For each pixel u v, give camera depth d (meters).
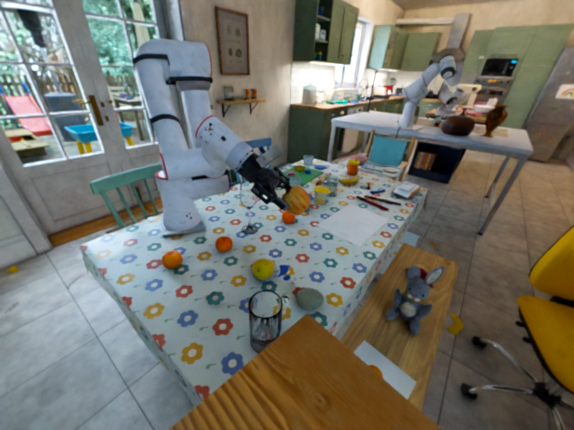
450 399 1.165
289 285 0.755
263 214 1.120
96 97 2.046
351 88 4.918
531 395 1.087
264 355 0.336
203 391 0.498
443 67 2.079
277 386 0.304
